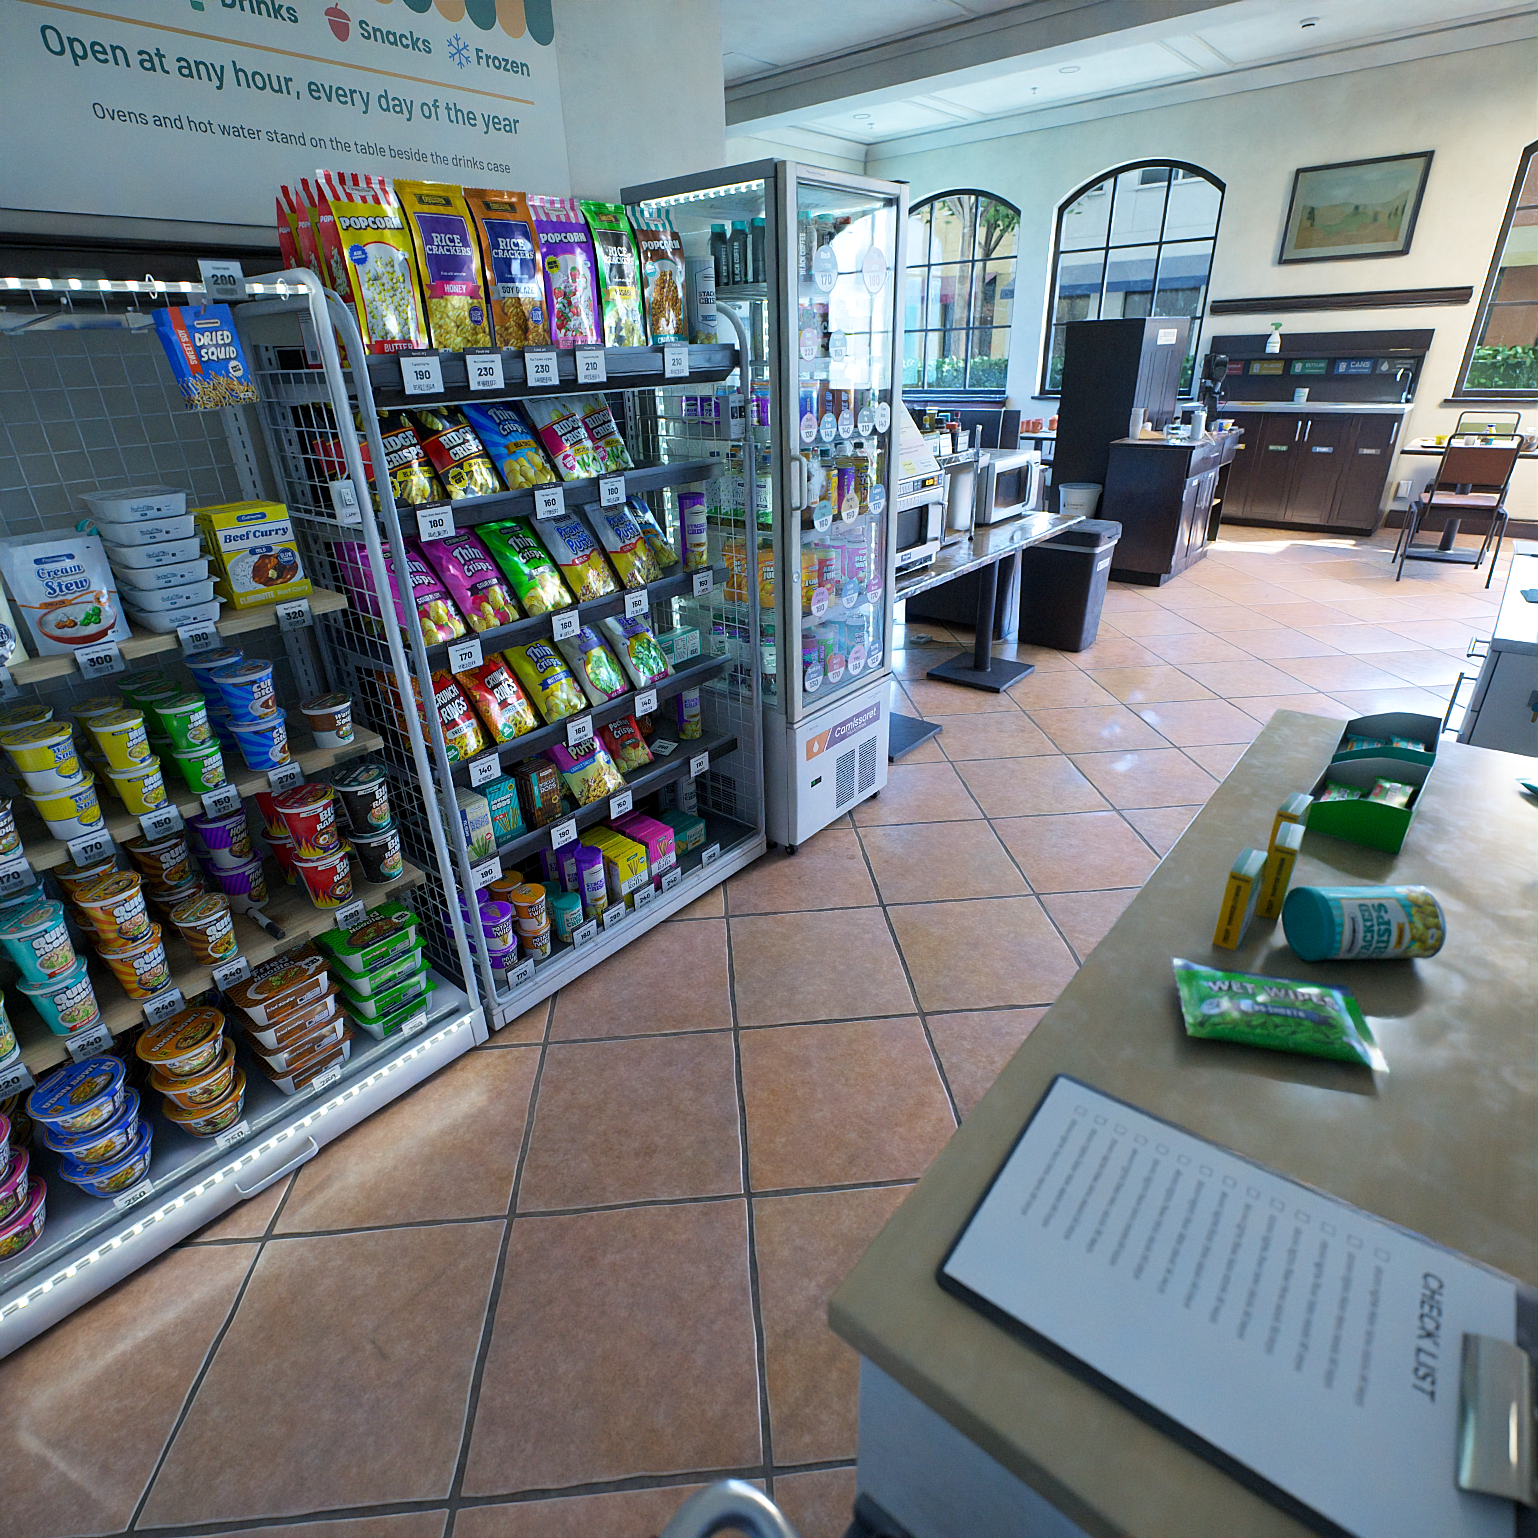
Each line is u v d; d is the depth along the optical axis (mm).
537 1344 1416
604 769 2271
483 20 1953
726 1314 1449
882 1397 571
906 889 2554
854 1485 1226
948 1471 550
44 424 1563
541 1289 1499
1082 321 5571
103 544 1399
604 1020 2097
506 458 1839
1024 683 4037
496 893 2171
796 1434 1286
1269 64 6271
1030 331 8071
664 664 2341
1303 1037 731
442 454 1735
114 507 1339
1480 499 5297
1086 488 5622
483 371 1606
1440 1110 686
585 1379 1365
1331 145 6282
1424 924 812
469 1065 1978
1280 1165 646
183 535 1417
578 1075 1940
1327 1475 467
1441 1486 461
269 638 1950
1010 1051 1961
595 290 1777
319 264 1463
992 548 3385
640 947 2349
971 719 3677
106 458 1643
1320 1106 693
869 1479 623
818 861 2708
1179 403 7486
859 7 4933
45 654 1342
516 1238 1587
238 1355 1416
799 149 7806
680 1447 1276
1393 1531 444
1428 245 6136
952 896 2514
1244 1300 553
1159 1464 478
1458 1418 489
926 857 2709
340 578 1765
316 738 1697
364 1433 1306
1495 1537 441
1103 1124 679
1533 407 6079
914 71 5538
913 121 7544
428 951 2235
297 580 1622
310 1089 1778
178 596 1431
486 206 1584
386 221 1448
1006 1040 1992
